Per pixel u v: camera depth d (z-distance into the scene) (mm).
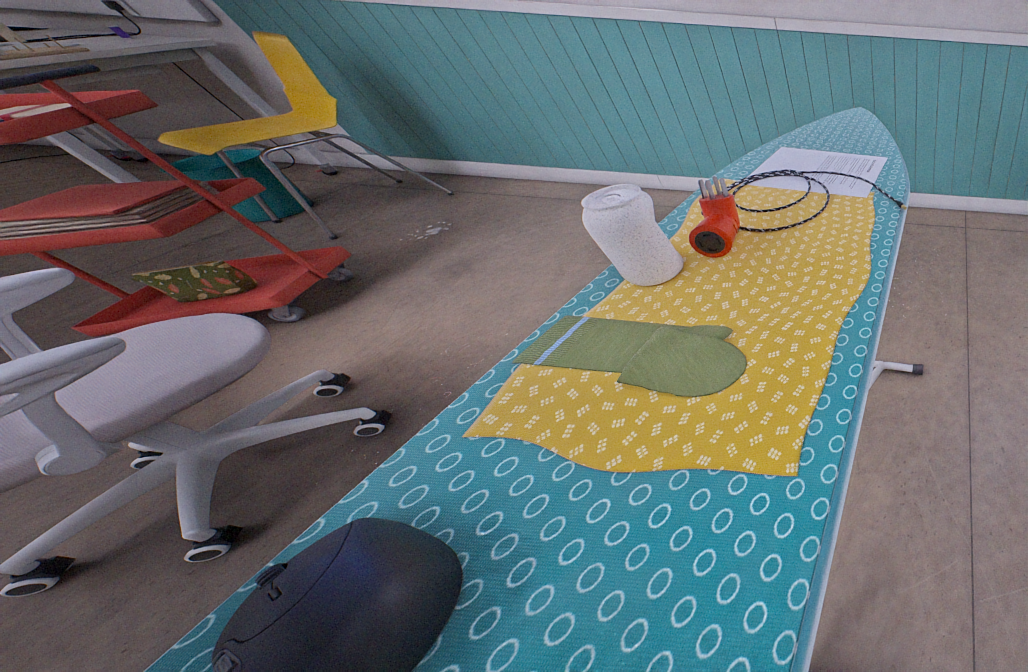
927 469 1108
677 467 296
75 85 2058
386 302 1494
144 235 1107
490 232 1873
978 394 1309
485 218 1962
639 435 314
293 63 1703
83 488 969
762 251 512
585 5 1664
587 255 1775
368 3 1708
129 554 875
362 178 2206
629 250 409
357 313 1445
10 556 862
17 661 744
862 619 852
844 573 913
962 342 1483
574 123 2038
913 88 1824
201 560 863
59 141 1519
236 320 947
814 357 383
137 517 928
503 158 2207
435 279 1605
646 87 1890
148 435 868
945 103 1863
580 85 1901
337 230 1825
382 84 1953
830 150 786
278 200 1849
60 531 818
